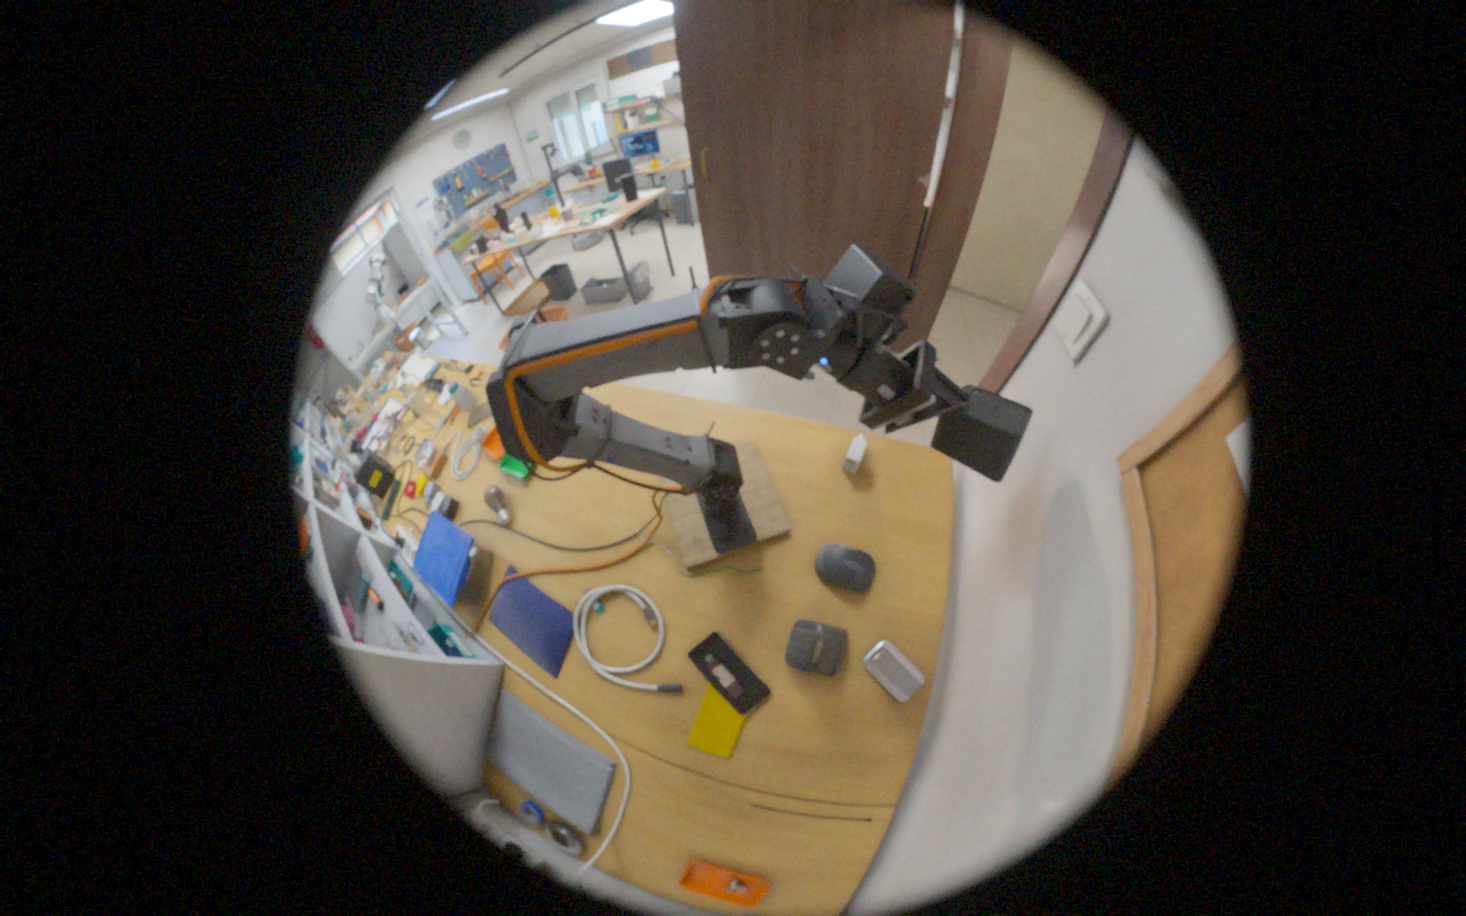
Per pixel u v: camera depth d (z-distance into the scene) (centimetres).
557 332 21.4
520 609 43.2
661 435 37.6
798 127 88.1
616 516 56.3
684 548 51.8
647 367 24.1
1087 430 25.3
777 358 25.5
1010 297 208.3
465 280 236.3
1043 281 33.9
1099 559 19.6
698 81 72.9
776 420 66.6
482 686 32.6
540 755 30.3
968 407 33.4
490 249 167.2
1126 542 16.5
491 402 19.3
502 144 202.7
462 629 40.1
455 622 40.4
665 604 48.3
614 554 52.6
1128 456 17.0
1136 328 16.8
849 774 32.5
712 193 122.8
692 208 286.9
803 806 29.6
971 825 14.8
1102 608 16.9
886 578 49.7
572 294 234.3
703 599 48.8
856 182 104.1
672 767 33.3
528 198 266.7
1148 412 15.8
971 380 171.1
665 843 24.0
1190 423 9.8
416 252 133.7
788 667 43.0
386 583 30.0
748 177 112.9
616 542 53.3
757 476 58.4
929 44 41.1
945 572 49.3
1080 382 27.1
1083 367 26.5
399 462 63.7
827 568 48.0
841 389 167.3
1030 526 33.7
